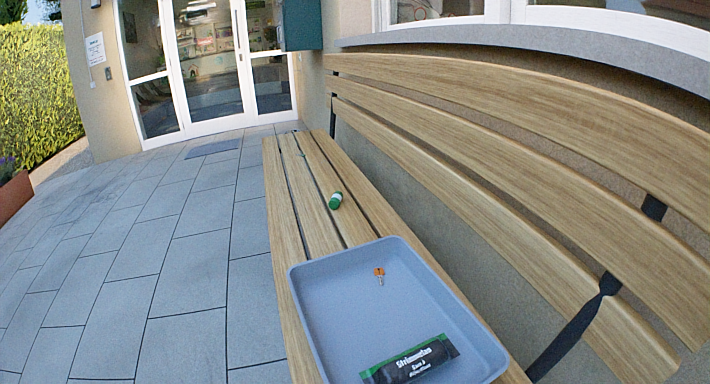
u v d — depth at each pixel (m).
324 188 0.918
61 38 3.748
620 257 0.212
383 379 0.334
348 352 0.416
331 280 0.561
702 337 0.095
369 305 0.501
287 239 0.689
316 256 0.631
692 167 0.119
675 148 0.135
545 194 0.318
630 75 0.224
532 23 0.579
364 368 0.389
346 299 0.516
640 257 0.186
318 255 0.634
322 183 0.950
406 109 0.652
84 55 2.139
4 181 1.662
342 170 1.036
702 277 0.108
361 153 1.451
